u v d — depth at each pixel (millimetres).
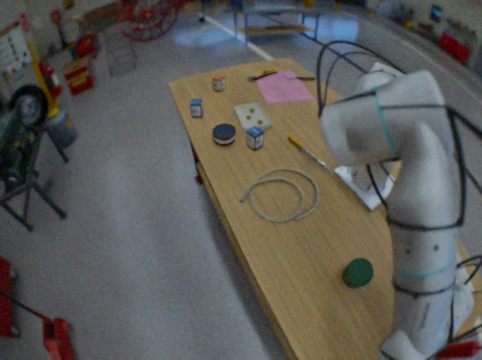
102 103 2731
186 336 1195
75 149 2215
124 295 1340
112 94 2847
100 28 5640
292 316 552
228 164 877
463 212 182
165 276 1444
